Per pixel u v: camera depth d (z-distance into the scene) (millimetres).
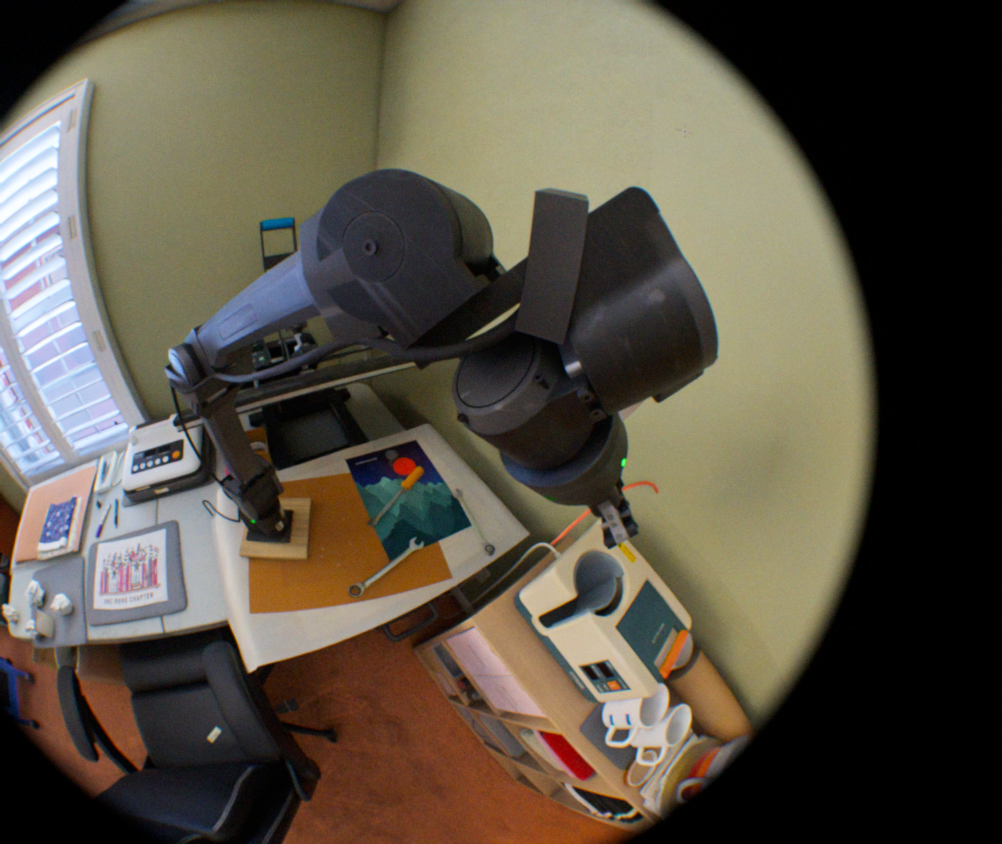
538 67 184
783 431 100
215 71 265
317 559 501
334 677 821
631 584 254
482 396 110
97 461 711
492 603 395
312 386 508
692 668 130
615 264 57
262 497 437
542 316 77
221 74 285
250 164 572
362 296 97
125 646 384
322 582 463
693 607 220
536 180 356
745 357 153
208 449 818
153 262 592
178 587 474
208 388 255
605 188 257
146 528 575
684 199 153
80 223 318
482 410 107
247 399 455
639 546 360
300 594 438
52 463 653
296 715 647
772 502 111
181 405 927
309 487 640
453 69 316
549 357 93
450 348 95
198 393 245
